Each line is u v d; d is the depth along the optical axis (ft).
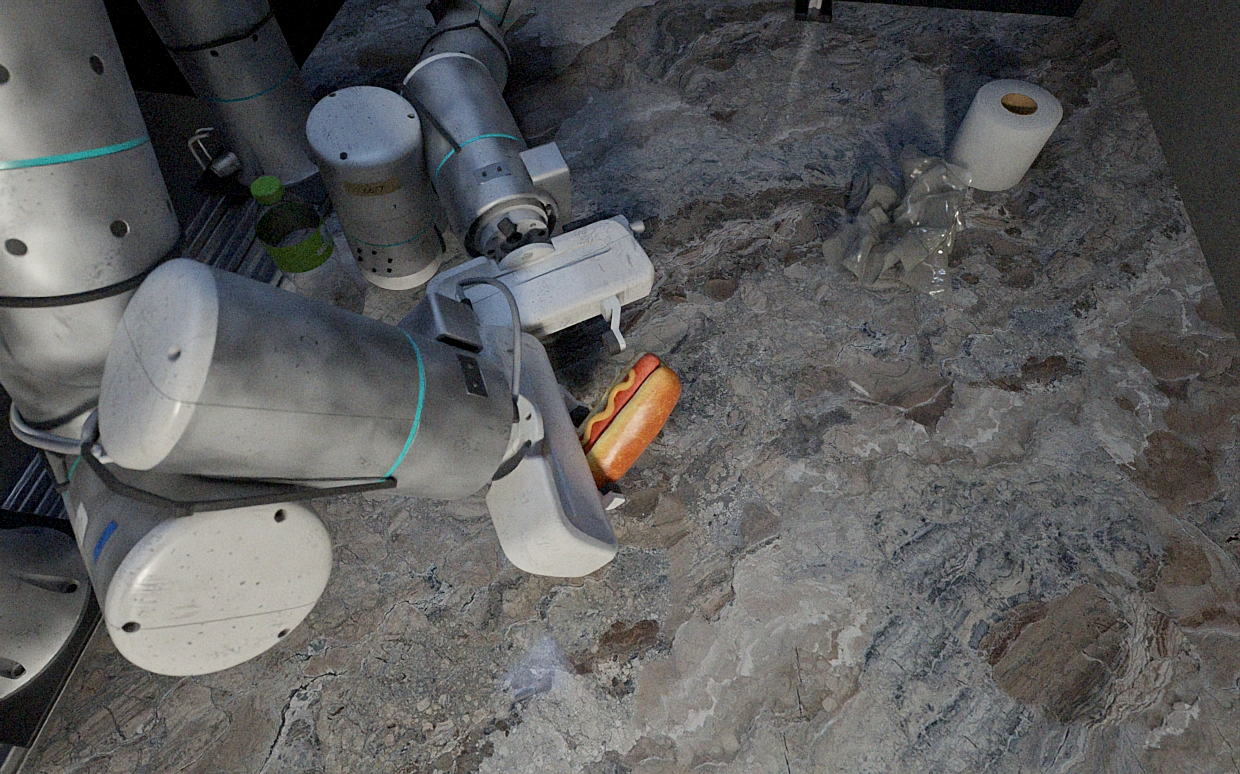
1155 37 3.852
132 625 0.974
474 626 2.016
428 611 2.042
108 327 1.069
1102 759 1.805
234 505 0.993
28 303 0.992
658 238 2.827
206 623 1.030
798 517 2.175
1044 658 1.939
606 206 2.932
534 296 1.856
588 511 1.514
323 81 3.440
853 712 1.875
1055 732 1.840
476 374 1.312
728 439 2.327
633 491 2.233
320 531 1.126
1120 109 3.206
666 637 1.989
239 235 2.746
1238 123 3.111
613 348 1.836
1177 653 1.940
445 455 1.231
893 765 1.807
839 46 3.514
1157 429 2.316
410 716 1.891
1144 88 3.875
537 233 1.995
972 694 1.894
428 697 1.916
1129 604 2.013
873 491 2.217
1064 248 2.755
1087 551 2.099
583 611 2.033
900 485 2.226
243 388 0.931
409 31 3.661
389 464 1.159
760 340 2.543
